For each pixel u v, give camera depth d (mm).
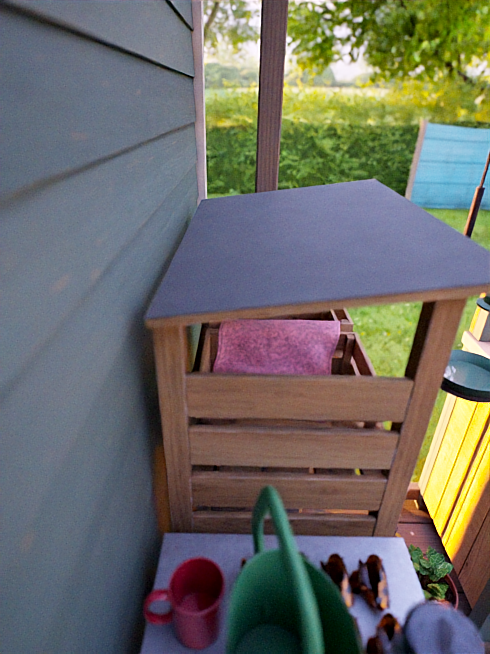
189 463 755
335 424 906
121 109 551
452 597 1377
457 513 1534
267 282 618
